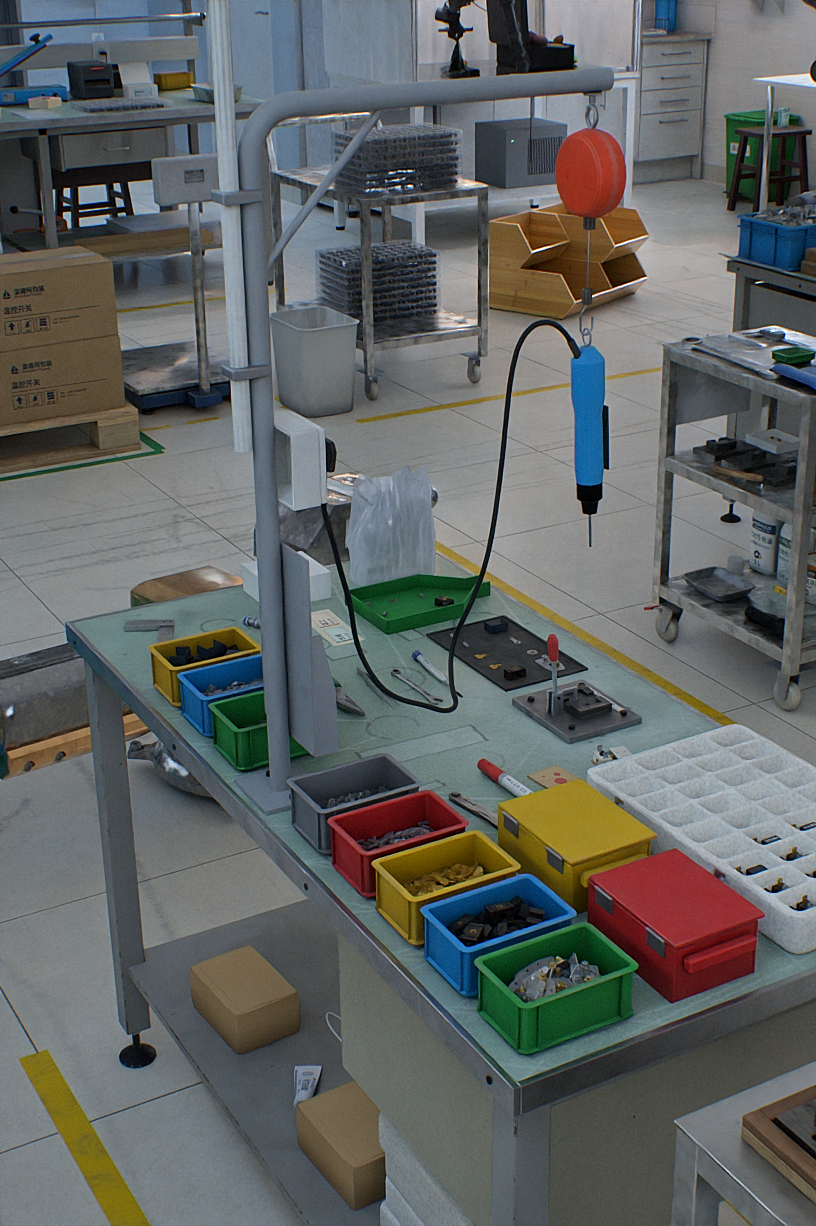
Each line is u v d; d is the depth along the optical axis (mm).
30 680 3123
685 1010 1609
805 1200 1306
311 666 1887
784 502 3696
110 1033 2806
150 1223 2408
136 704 2249
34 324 5409
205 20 10501
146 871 3263
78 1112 2626
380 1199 2180
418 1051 1823
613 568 4651
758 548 4158
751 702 3893
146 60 8093
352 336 5925
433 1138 1835
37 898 3182
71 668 3183
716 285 7811
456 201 8565
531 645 2370
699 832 1842
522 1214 1598
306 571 1844
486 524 4979
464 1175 1784
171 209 8712
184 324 7268
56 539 4915
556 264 7522
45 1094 2666
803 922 1672
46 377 5485
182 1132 2582
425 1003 1633
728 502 4967
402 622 2419
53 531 4976
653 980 1637
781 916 1686
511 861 1742
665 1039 1583
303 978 2624
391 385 6353
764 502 3717
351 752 2092
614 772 1962
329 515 3493
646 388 6268
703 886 1683
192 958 2677
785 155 9496
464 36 9168
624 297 7615
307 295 7740
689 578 4120
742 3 9874
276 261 6559
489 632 2410
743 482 3821
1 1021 2840
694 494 5194
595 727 2122
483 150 8991
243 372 1782
